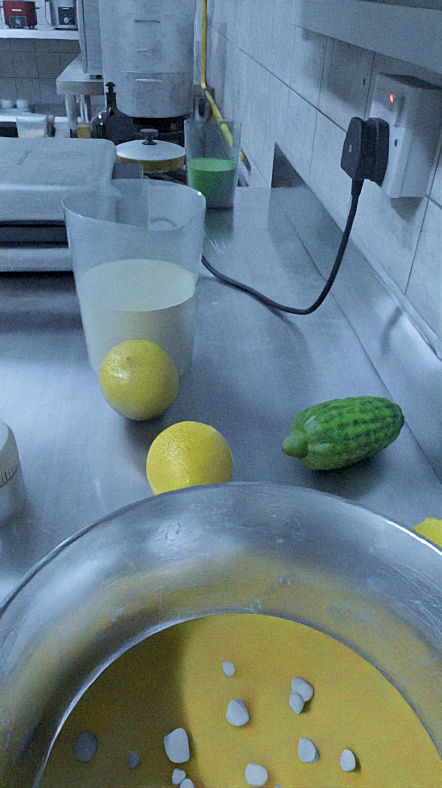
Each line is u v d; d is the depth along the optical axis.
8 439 0.368
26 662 0.239
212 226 0.859
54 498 0.405
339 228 0.654
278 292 0.687
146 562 0.286
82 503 0.402
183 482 0.353
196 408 0.496
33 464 0.432
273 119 1.104
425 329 0.464
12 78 4.848
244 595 0.318
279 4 1.024
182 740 0.262
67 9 4.207
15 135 4.820
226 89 1.783
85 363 0.545
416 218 0.512
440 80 0.461
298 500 0.283
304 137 0.883
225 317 0.631
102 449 0.449
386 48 0.516
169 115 1.826
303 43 0.871
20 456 0.438
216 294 0.675
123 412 0.452
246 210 0.925
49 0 4.232
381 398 0.444
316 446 0.411
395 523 0.266
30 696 0.244
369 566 0.283
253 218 0.896
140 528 0.274
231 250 0.786
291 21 0.860
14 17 4.237
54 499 0.404
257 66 1.254
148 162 1.288
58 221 0.658
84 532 0.253
